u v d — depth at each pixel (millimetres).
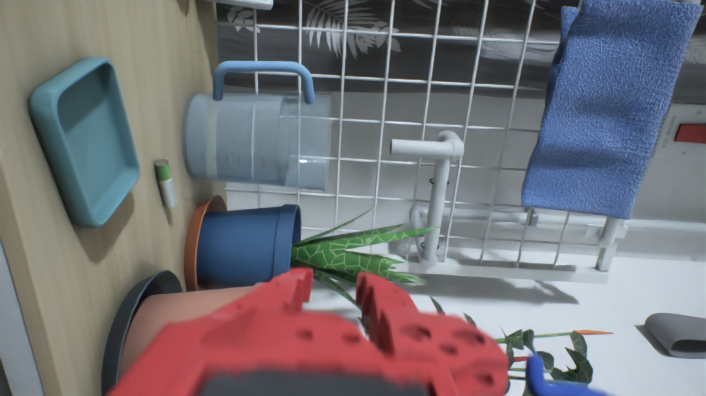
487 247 790
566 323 612
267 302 119
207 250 453
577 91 456
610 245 544
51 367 252
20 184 216
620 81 454
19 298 234
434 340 80
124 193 290
